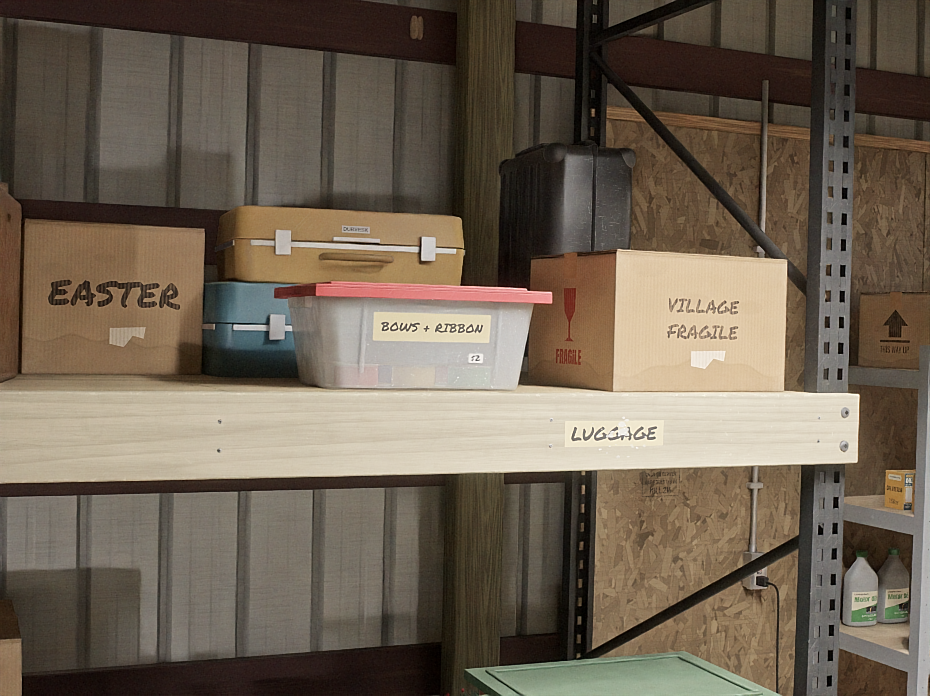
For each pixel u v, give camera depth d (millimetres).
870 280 3966
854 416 2480
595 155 2882
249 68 3333
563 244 2865
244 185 3320
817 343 2491
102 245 2518
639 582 3657
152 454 1946
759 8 3948
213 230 3252
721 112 3899
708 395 2344
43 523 3138
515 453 2190
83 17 3111
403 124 3500
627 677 2584
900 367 3635
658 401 2302
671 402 2313
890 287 3999
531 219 2948
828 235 2493
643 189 3633
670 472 3689
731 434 2366
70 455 1898
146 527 3239
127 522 3219
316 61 3389
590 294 2407
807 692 2498
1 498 3115
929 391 3437
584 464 2244
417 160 3509
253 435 2008
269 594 3371
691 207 3699
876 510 3615
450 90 3543
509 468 2187
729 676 2585
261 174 3337
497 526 3489
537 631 3688
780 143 3819
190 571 3286
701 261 2414
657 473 3673
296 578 3398
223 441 1990
